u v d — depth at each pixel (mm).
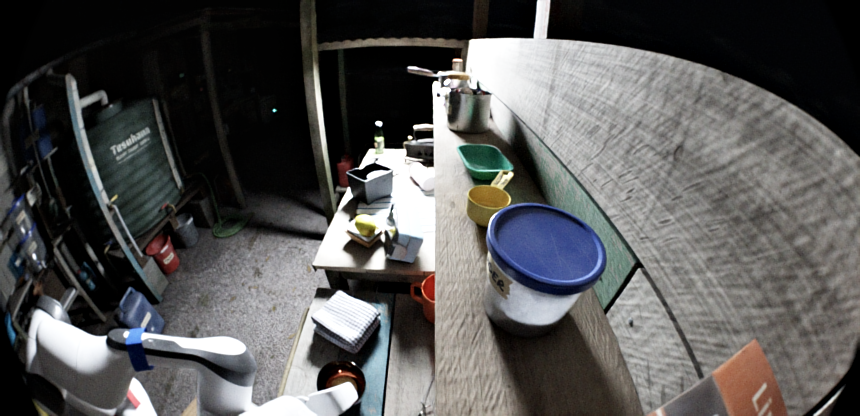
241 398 271
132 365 155
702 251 133
